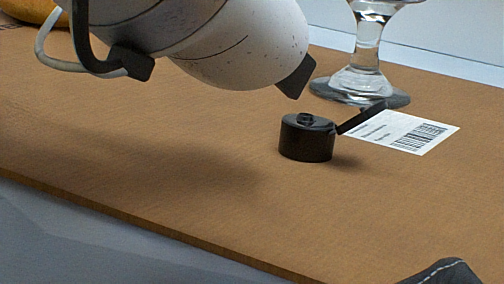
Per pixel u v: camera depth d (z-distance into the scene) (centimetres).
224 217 35.5
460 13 76.1
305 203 38.1
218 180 39.5
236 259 32.7
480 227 37.9
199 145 43.8
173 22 31.0
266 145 45.1
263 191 38.8
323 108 53.4
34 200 35.8
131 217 34.7
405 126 51.9
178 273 31.2
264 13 33.1
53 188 36.4
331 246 34.1
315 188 40.0
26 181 37.1
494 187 43.2
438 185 42.5
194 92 53.3
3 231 32.6
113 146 42.1
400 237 35.8
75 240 32.7
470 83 65.5
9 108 45.8
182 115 48.4
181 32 31.5
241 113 50.2
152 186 37.8
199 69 35.4
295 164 42.9
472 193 42.0
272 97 54.4
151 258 32.1
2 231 32.6
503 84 68.7
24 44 59.9
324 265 32.4
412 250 34.6
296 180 40.7
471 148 49.2
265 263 32.1
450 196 41.2
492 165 46.6
